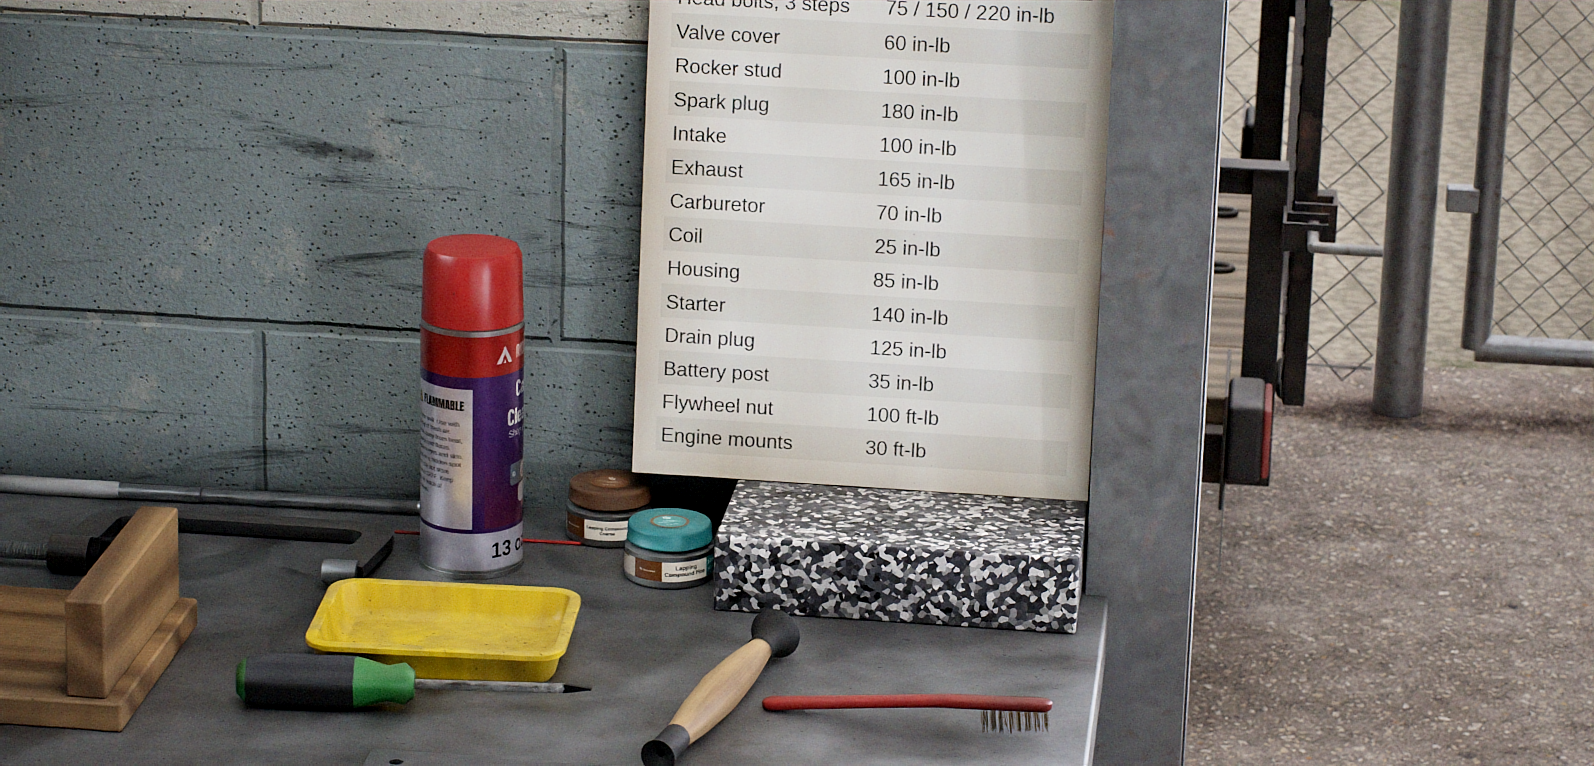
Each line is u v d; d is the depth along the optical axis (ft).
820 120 8.989
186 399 9.444
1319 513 18.648
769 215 9.033
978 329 9.021
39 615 8.529
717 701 8.174
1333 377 20.581
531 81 9.139
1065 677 8.523
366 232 9.282
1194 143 8.675
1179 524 8.915
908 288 9.024
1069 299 8.989
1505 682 16.761
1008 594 8.743
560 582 8.966
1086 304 8.987
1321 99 15.449
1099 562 8.960
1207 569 17.918
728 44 8.986
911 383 9.055
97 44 9.228
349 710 8.250
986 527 8.877
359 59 9.170
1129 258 8.761
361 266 9.306
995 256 8.993
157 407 9.457
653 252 9.073
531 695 8.351
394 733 8.144
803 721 8.260
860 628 8.755
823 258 9.034
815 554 8.766
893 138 8.978
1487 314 19.873
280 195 9.280
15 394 9.487
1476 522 18.592
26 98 9.283
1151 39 8.622
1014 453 9.053
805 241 9.033
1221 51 8.614
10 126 9.306
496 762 7.979
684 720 8.074
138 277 9.373
